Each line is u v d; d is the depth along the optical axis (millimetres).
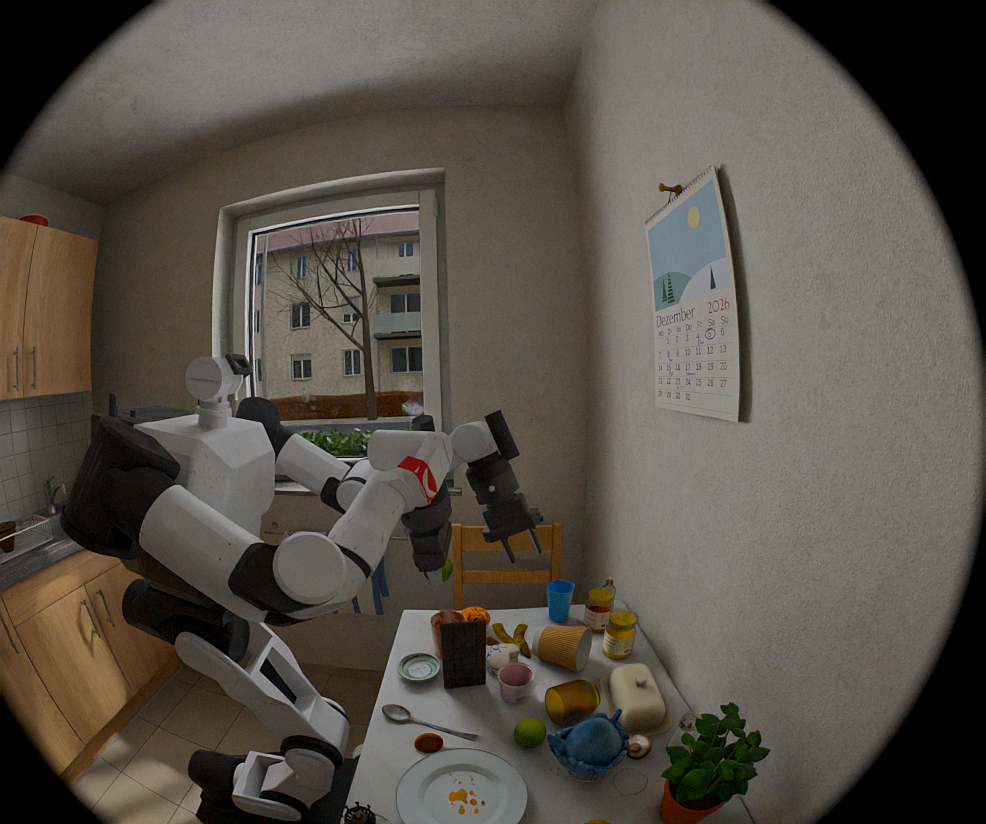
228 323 1467
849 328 258
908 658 127
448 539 666
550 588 921
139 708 997
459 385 1355
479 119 1200
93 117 604
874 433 234
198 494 441
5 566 540
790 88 207
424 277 1398
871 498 235
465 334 1329
